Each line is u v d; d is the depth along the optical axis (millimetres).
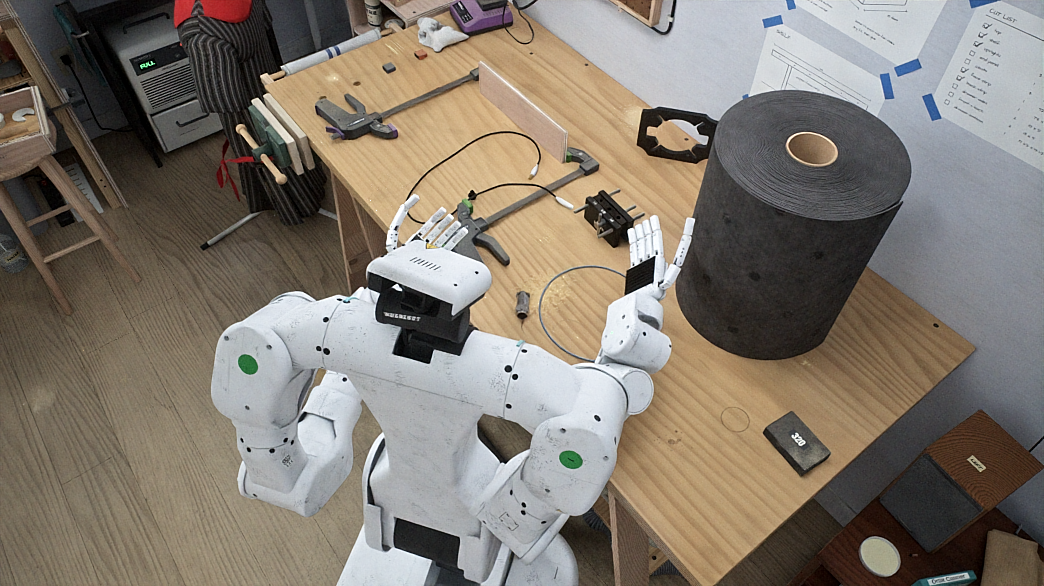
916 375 1423
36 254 2353
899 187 1176
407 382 956
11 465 2211
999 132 1228
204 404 2341
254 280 2649
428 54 2050
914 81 1306
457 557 1245
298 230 2799
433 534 1243
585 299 1531
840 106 1300
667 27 1737
